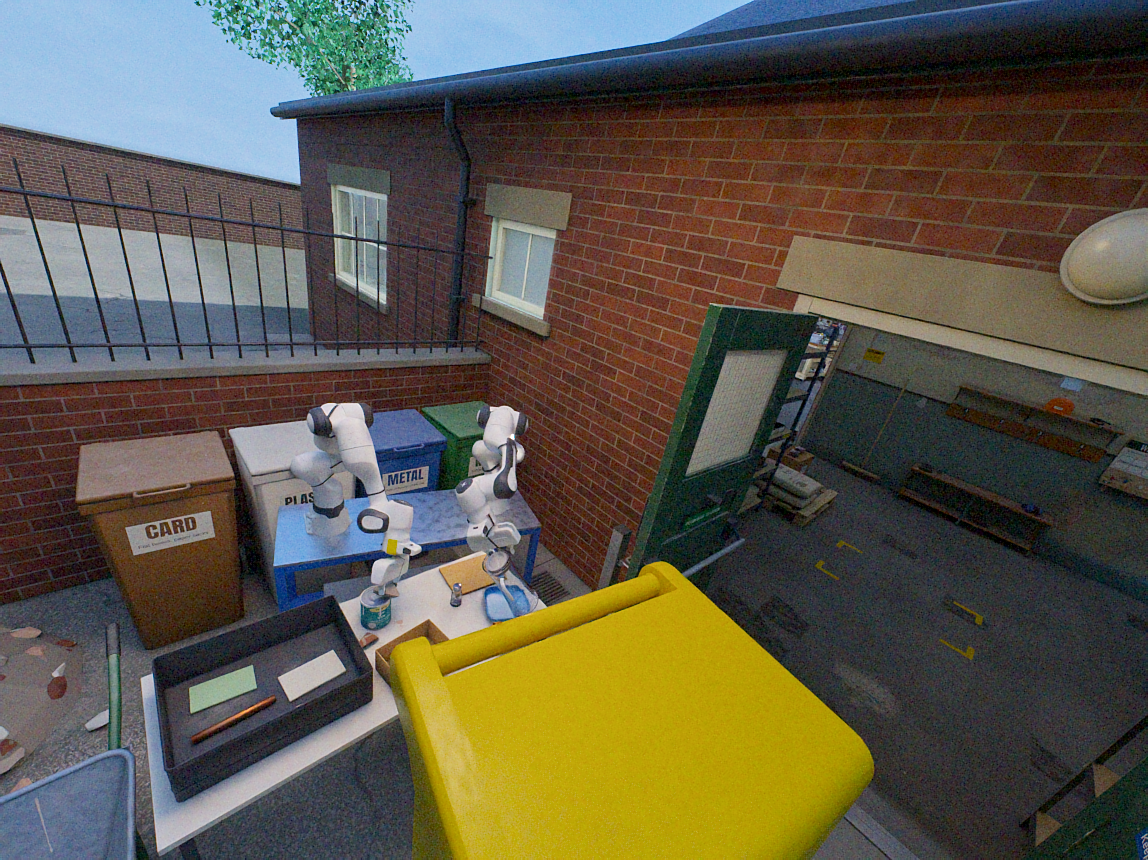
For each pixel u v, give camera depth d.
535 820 0.704
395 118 3.906
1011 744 2.561
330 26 10.896
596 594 1.232
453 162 3.386
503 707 0.862
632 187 2.283
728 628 1.162
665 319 2.273
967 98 1.368
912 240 1.518
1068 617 3.842
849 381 5.857
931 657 3.079
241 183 13.223
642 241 2.294
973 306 1.428
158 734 1.190
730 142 1.896
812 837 0.789
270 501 2.149
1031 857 1.534
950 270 1.453
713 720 0.916
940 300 1.483
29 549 2.158
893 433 5.603
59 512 2.172
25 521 2.105
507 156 2.933
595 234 2.509
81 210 11.438
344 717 1.316
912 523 4.926
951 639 3.290
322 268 5.986
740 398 1.655
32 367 1.942
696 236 2.077
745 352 1.523
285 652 1.454
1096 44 1.046
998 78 1.315
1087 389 4.385
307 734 1.249
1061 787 2.022
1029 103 1.280
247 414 2.529
